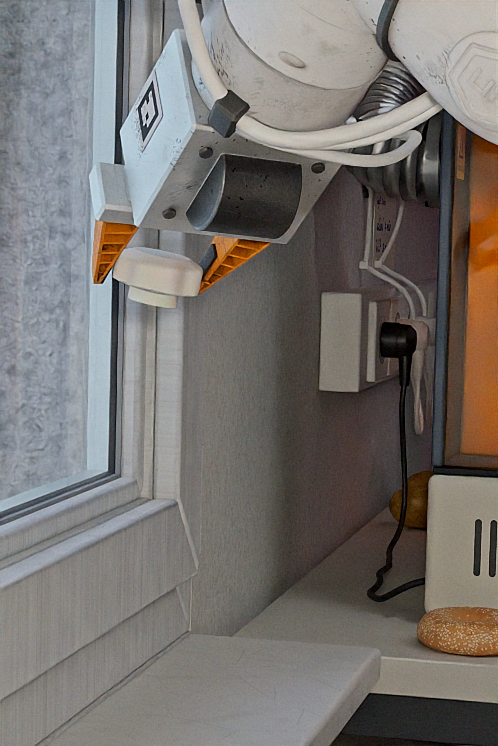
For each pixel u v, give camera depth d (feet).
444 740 4.892
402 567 6.096
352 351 6.156
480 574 5.130
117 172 2.803
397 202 7.669
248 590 5.340
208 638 4.647
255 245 2.941
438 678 4.758
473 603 5.139
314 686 4.180
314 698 4.072
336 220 6.399
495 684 4.726
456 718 4.881
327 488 6.443
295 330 5.818
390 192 5.841
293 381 5.821
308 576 5.891
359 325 6.146
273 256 5.473
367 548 6.451
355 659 4.458
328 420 6.409
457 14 2.242
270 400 5.515
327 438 6.405
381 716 4.927
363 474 7.144
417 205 8.214
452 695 4.753
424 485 6.882
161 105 2.669
